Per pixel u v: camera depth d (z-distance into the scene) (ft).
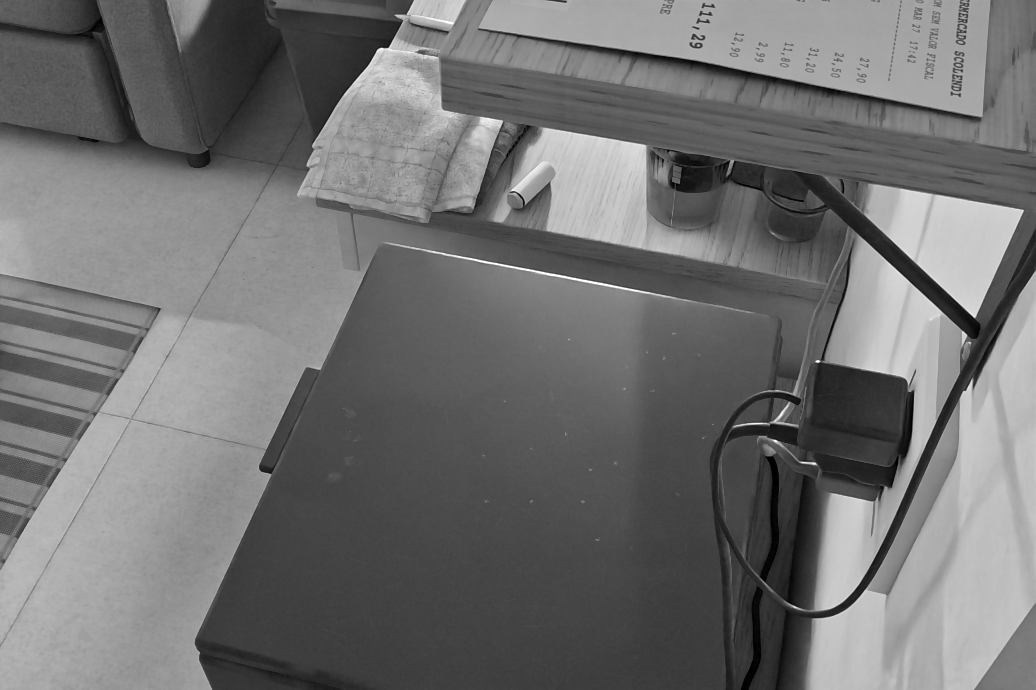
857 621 2.120
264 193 7.254
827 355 3.631
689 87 1.151
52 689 5.238
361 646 2.582
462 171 3.587
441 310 3.199
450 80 1.204
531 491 2.835
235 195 7.242
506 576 2.691
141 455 6.028
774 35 1.190
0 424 6.118
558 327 3.162
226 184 7.304
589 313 3.193
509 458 2.895
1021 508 1.246
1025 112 1.129
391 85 3.741
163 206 7.179
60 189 7.272
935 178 1.143
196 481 5.930
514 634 2.601
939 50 1.183
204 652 2.606
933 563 1.607
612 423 2.963
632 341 3.132
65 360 6.385
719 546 2.115
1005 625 1.219
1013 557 1.239
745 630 3.215
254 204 7.192
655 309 3.203
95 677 5.274
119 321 6.558
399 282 3.263
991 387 1.482
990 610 1.285
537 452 2.906
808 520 3.236
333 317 6.620
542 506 2.809
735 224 3.597
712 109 1.148
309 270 6.847
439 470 2.872
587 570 2.701
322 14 5.982
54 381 6.297
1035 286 1.370
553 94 1.184
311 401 3.003
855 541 2.331
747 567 1.952
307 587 2.672
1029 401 1.298
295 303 6.685
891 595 1.855
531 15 1.218
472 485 2.845
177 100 6.726
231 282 6.785
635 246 3.537
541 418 2.972
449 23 4.181
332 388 3.030
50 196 7.232
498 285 3.257
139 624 5.437
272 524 2.775
